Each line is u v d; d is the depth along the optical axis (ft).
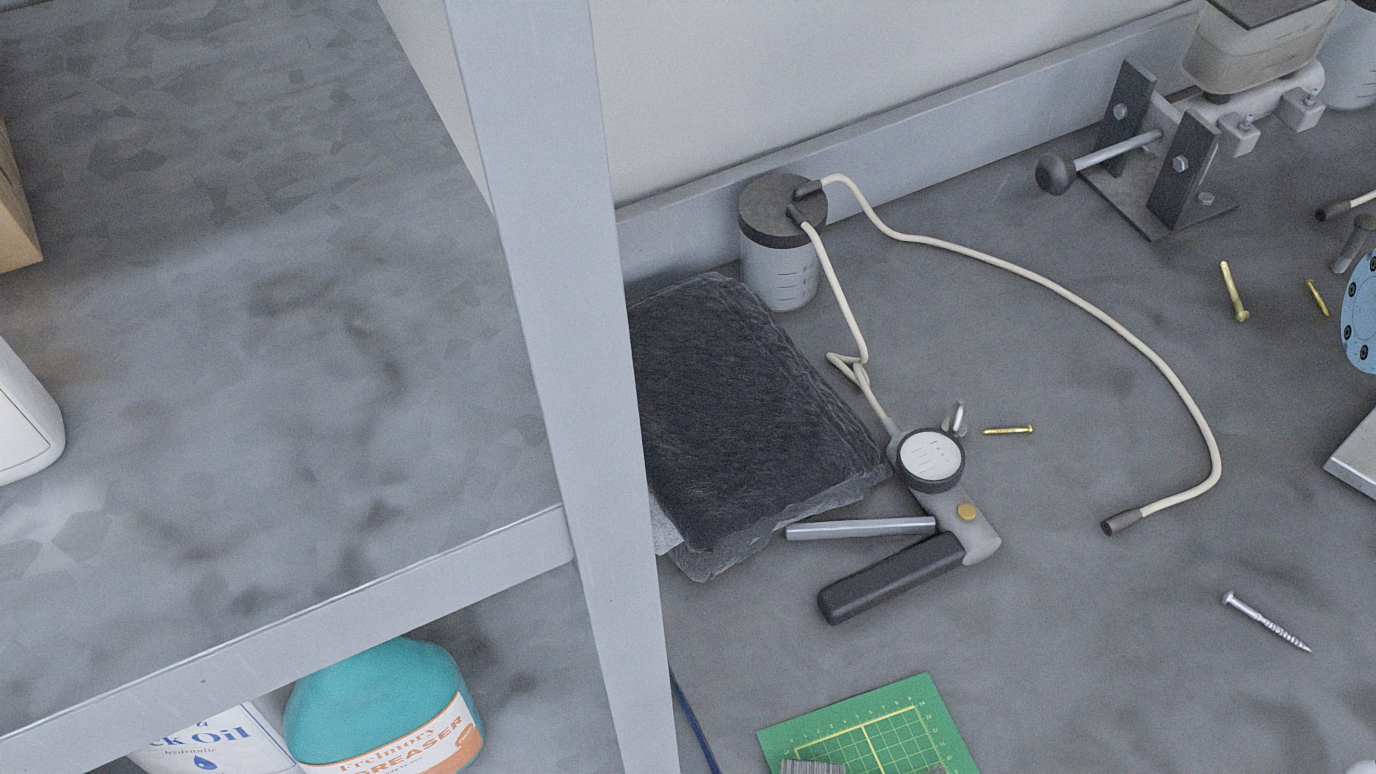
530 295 1.121
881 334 3.302
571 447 1.344
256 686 1.444
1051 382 3.174
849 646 2.716
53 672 1.339
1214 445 3.005
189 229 1.779
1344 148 3.696
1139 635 2.712
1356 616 2.728
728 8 2.902
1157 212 3.506
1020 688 2.641
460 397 1.561
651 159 3.163
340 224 1.777
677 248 3.343
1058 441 3.053
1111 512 2.916
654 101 3.015
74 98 1.981
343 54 2.039
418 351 1.614
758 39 3.020
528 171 1.004
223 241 1.761
